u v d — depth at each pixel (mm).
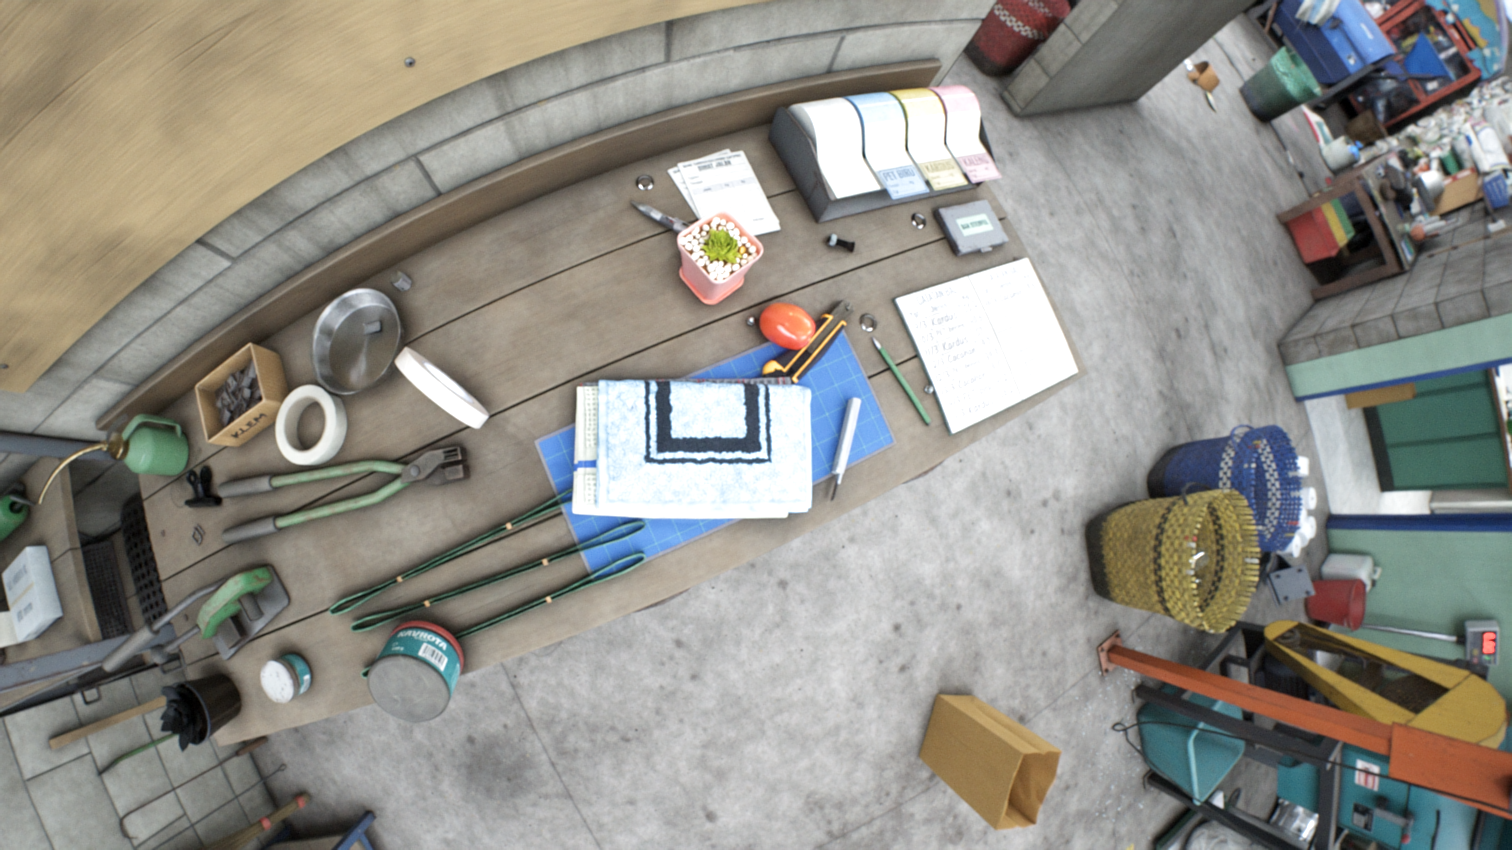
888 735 1289
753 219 576
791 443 520
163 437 502
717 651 1330
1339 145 1503
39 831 490
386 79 308
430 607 525
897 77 558
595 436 529
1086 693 1285
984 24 1411
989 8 454
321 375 525
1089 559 1343
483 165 505
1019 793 942
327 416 527
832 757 1284
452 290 571
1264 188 1596
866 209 580
